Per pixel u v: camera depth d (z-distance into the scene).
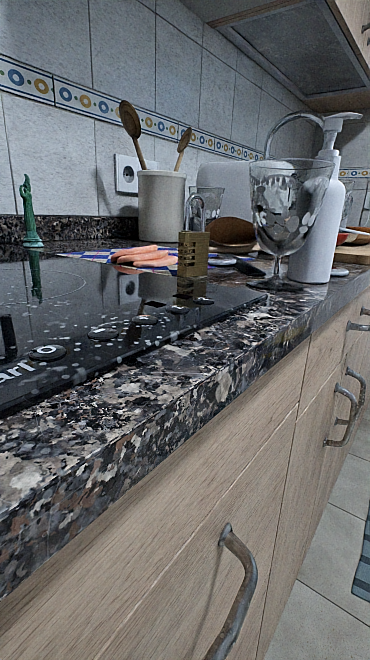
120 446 0.125
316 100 1.563
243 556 0.287
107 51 0.734
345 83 1.389
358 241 0.717
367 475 1.366
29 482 0.101
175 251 0.632
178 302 0.276
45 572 0.137
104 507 0.126
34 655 0.143
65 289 0.300
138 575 0.199
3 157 0.616
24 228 0.663
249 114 1.249
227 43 1.054
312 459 0.632
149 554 0.204
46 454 0.112
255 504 0.376
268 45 1.099
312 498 0.757
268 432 0.353
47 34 0.631
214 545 0.296
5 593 0.098
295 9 0.903
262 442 0.343
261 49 1.127
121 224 0.858
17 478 0.102
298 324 0.279
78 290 0.299
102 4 0.703
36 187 0.676
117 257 0.464
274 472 0.414
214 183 0.863
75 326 0.212
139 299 0.279
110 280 0.344
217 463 0.259
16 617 0.130
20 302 0.256
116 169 0.812
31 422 0.128
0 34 0.572
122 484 0.132
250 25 0.987
